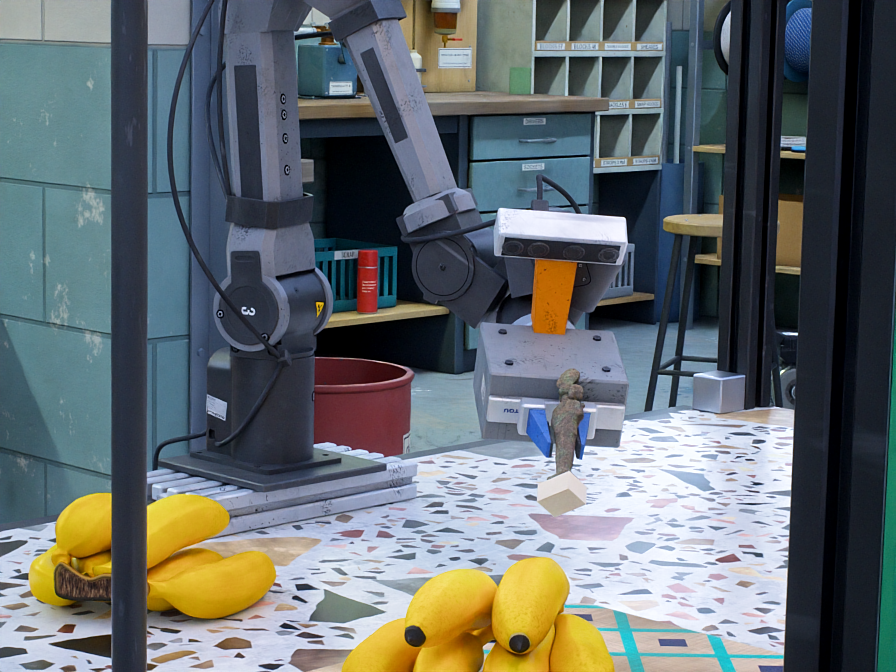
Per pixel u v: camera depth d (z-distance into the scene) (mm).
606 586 1546
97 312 3539
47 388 3650
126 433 1123
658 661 1360
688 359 6447
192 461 1757
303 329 1746
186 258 3513
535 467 1944
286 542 1653
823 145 775
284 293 1703
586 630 1288
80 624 1424
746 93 2222
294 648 1381
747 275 2230
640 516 1763
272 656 1363
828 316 780
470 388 7170
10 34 3633
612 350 1575
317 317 1756
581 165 7738
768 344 2259
